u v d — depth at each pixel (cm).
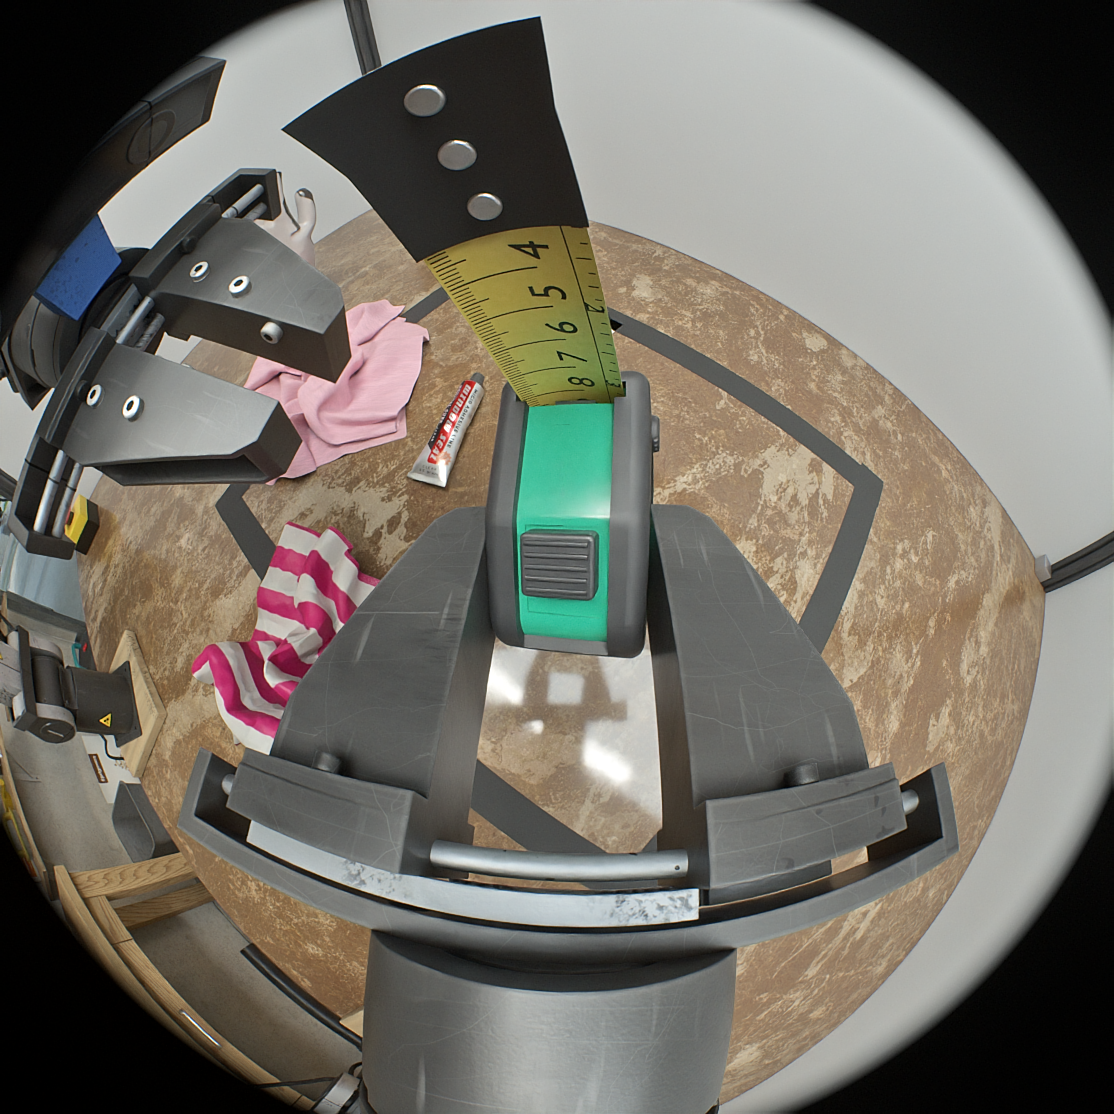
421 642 7.3
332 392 31.5
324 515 31.7
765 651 6.6
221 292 6.3
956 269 16.2
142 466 7.0
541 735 25.7
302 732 5.9
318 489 32.6
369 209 54.6
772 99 14.7
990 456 27.3
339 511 31.7
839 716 5.4
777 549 29.0
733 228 34.3
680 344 36.2
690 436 32.5
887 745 23.0
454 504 31.3
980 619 25.1
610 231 44.7
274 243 6.8
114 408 5.0
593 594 8.2
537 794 24.3
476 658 8.3
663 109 23.2
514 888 5.3
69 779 38.8
